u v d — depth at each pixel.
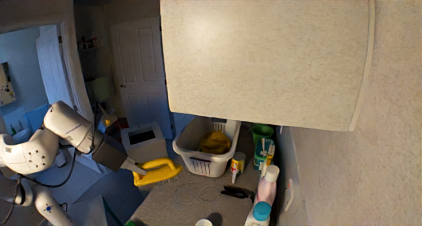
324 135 0.301
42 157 0.210
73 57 1.296
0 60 0.942
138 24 1.992
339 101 0.180
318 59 0.173
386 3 0.092
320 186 0.266
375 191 0.106
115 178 1.802
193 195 0.692
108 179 1.771
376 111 0.135
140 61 2.213
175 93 0.269
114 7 2.161
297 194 0.379
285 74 0.197
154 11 1.975
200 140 1.087
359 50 0.146
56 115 0.252
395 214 0.063
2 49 0.938
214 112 0.257
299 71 0.189
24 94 1.381
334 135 0.253
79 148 0.297
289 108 0.212
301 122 0.212
